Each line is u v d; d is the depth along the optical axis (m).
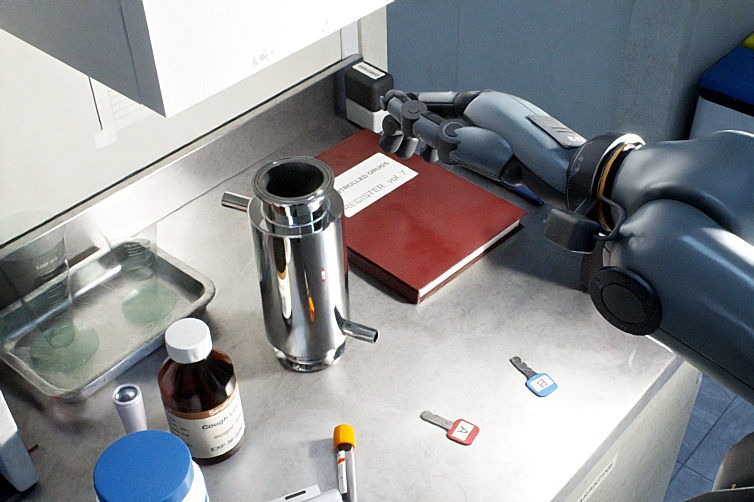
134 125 0.926
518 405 0.781
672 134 2.164
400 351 0.831
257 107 1.051
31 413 0.783
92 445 0.757
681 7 1.885
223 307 0.877
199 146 0.979
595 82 2.225
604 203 0.560
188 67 0.580
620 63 2.150
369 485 0.723
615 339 0.838
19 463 0.698
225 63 0.602
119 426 0.771
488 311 0.868
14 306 0.843
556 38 2.235
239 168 1.039
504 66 2.391
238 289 0.896
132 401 0.668
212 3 0.572
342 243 0.738
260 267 0.741
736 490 0.184
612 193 0.546
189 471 0.606
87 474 0.735
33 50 0.804
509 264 0.918
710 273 0.458
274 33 0.624
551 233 0.499
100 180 0.924
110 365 0.786
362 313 0.868
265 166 0.726
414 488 0.720
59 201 0.896
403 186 0.988
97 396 0.796
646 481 1.025
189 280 0.876
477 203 0.964
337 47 1.111
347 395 0.793
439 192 0.979
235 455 0.747
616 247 0.495
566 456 0.741
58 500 0.717
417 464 0.737
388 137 0.670
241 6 0.591
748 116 1.982
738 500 0.182
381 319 0.862
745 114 1.984
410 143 0.690
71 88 0.850
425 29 2.511
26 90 0.816
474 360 0.821
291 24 0.633
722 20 2.083
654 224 0.480
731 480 0.205
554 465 0.734
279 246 0.709
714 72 2.023
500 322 0.856
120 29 0.564
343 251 0.745
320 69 1.105
